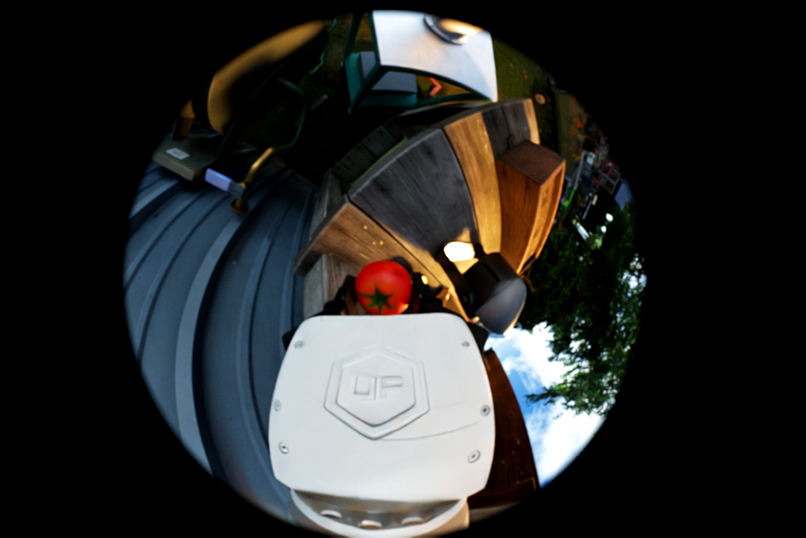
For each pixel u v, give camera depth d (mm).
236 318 147
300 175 596
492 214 247
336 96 333
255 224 269
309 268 225
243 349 129
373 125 576
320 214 319
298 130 246
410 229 228
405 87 239
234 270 178
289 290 275
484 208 228
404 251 264
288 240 354
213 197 142
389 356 55
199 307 75
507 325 180
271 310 218
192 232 85
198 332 62
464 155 138
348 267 246
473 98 130
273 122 315
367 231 208
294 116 355
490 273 207
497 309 179
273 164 458
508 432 83
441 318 72
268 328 194
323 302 165
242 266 199
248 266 213
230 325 130
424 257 295
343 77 211
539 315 1647
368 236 216
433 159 141
